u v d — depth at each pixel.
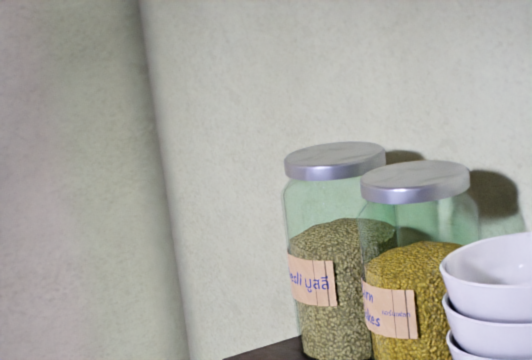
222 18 1.778
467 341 1.206
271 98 1.729
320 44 1.610
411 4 1.452
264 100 1.744
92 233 1.998
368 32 1.527
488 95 1.388
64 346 2.014
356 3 1.531
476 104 1.407
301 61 1.652
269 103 1.736
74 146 1.957
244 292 1.919
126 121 1.986
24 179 1.932
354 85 1.575
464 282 1.181
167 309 2.081
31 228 1.952
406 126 1.514
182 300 2.088
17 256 1.951
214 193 1.917
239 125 1.812
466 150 1.439
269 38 1.697
